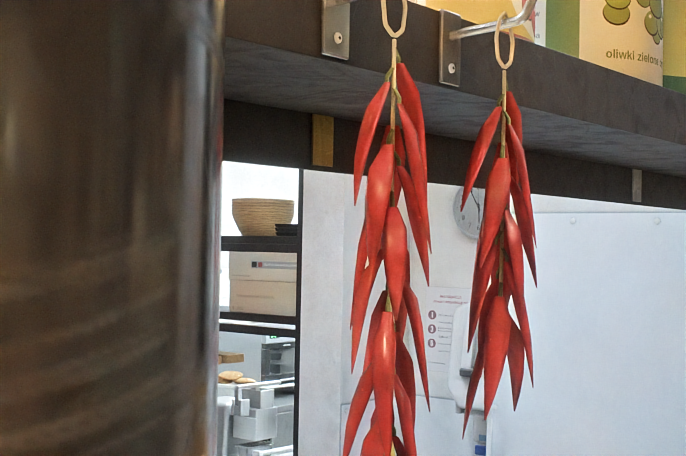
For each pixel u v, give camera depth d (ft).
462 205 2.016
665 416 9.289
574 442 9.827
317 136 2.676
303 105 2.513
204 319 0.666
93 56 0.581
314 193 11.908
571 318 9.882
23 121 0.559
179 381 0.635
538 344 10.089
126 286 0.596
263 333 12.340
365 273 1.725
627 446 9.501
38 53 0.563
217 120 0.689
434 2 2.327
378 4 1.936
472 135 3.098
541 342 10.070
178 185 0.632
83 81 0.577
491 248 2.016
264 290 13.139
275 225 13.141
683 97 3.106
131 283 0.599
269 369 21.495
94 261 0.581
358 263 1.744
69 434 0.572
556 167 3.703
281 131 2.583
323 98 2.388
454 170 3.189
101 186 0.584
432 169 3.097
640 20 2.983
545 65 2.437
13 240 0.556
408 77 1.756
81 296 0.576
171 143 0.625
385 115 2.672
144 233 0.607
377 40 1.934
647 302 9.423
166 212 0.621
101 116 0.584
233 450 15.082
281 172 24.264
